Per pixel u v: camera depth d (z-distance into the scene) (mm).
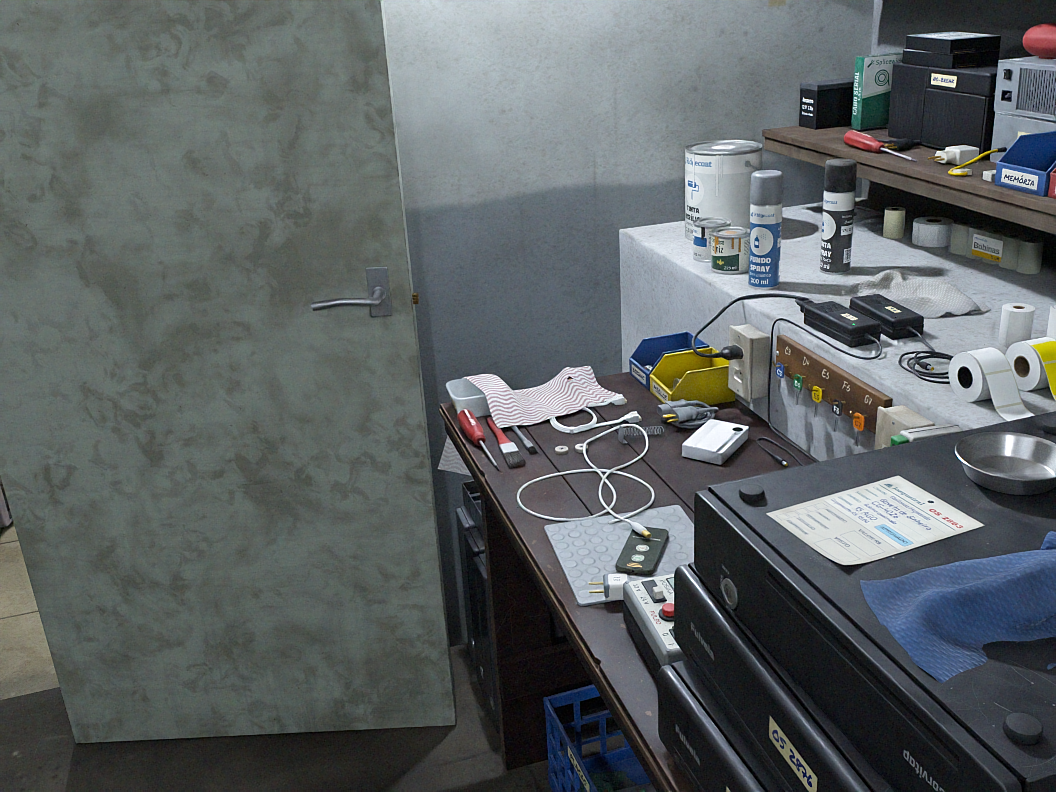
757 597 885
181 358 1986
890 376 1471
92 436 2048
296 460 2070
